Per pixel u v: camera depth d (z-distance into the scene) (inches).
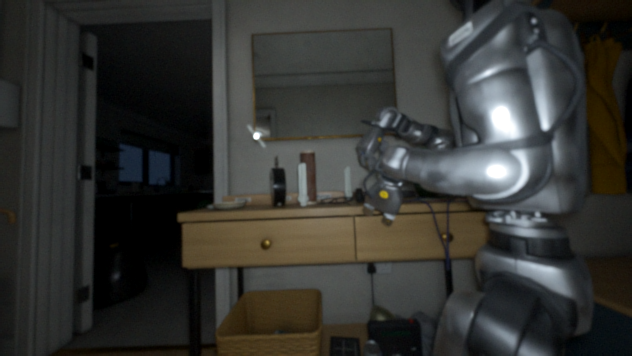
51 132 39.22
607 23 37.44
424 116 37.60
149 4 40.31
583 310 8.79
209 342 39.07
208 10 41.74
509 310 8.97
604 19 37.04
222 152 36.75
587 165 36.87
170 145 173.04
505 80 7.53
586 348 25.29
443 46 9.78
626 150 34.43
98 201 97.31
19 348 35.21
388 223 18.03
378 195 16.24
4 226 37.15
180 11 41.71
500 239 11.60
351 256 20.96
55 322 38.37
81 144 45.07
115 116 126.39
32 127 37.29
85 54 45.53
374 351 23.75
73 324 43.22
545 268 9.38
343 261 21.67
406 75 38.04
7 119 36.74
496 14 7.82
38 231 37.05
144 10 41.15
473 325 9.24
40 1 38.63
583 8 34.43
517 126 7.39
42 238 37.35
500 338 8.40
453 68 9.07
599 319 23.98
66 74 41.95
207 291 59.12
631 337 21.52
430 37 38.39
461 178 8.65
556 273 9.10
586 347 25.29
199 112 142.49
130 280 56.93
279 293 32.61
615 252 36.01
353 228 21.11
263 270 36.35
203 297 55.85
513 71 7.46
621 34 35.70
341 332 32.14
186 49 79.32
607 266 31.60
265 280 36.25
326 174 37.17
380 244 21.00
